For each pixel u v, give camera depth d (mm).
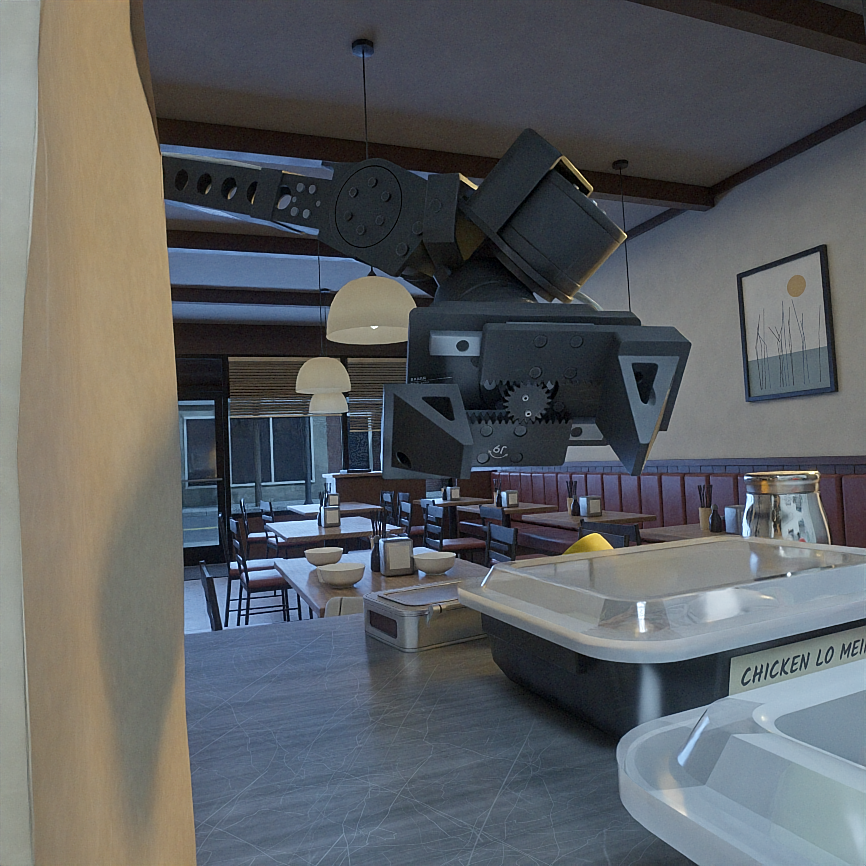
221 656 429
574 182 383
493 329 277
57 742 77
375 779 253
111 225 145
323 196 425
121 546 140
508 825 217
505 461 313
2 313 73
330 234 421
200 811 234
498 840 208
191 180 489
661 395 271
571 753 268
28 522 71
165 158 505
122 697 131
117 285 147
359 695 347
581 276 350
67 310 97
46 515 78
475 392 311
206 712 330
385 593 474
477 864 196
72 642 88
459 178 360
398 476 300
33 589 71
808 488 484
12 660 69
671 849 198
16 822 68
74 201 109
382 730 300
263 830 220
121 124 151
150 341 165
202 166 484
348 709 327
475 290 345
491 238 352
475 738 287
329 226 422
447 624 432
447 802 234
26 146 77
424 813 227
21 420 71
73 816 84
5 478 70
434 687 354
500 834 212
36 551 73
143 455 157
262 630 493
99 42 139
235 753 281
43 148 80
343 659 412
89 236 130
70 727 83
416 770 259
